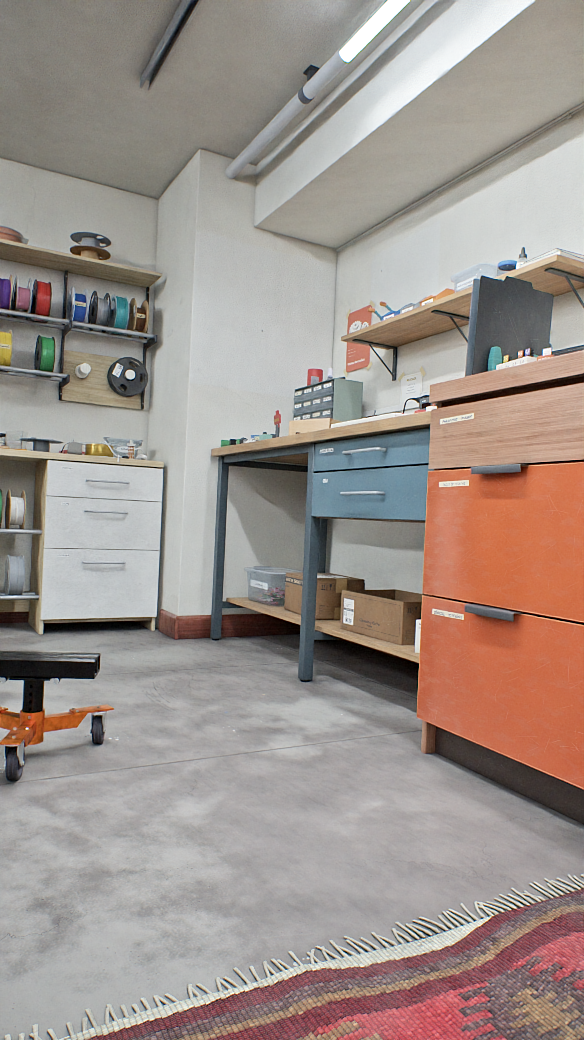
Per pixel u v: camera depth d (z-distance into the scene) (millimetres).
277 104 2908
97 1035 778
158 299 3754
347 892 1113
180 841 1260
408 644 2262
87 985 868
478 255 2721
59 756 1662
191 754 1717
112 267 3506
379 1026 807
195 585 3318
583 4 1878
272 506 3502
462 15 2127
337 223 3334
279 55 2599
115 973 893
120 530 3380
